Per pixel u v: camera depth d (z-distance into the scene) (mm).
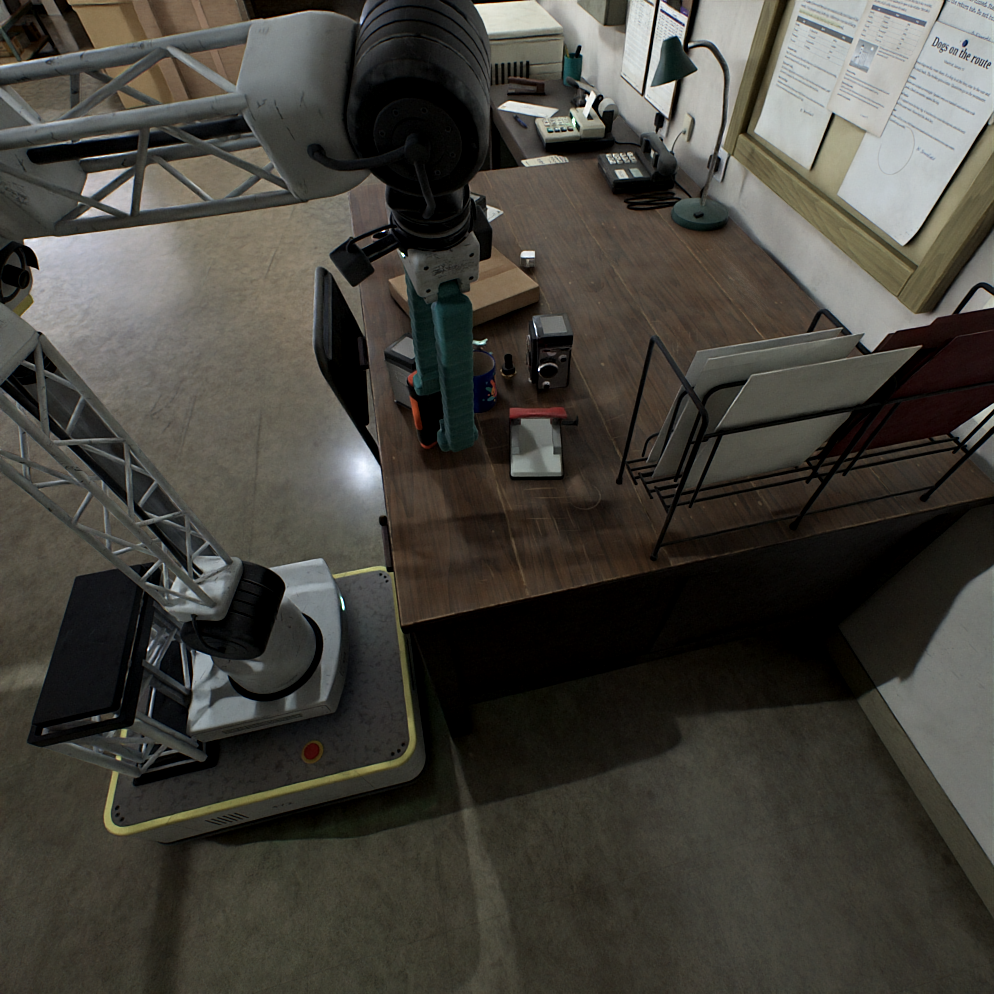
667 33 1807
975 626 1156
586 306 1379
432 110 323
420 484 1039
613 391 1188
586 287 1430
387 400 1180
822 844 1340
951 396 780
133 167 435
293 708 1145
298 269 2934
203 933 1254
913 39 1037
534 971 1206
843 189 1244
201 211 403
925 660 1296
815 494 890
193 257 3021
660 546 903
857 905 1271
